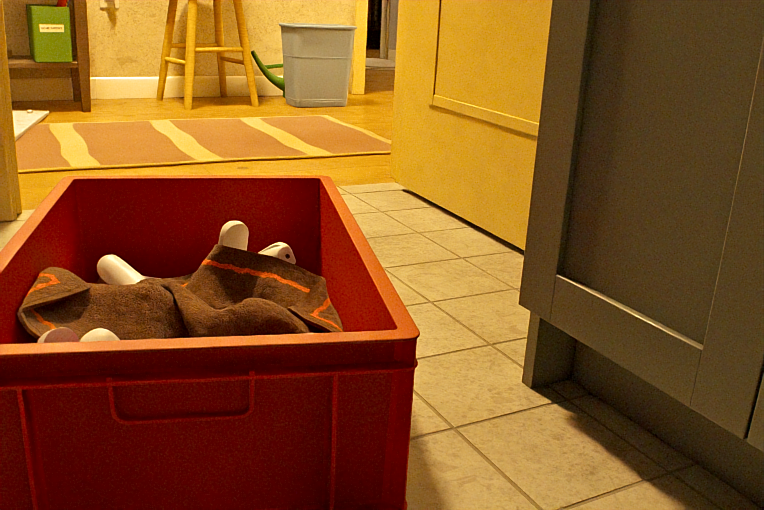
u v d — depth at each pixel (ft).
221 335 2.506
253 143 7.044
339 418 1.990
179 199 3.396
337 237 2.967
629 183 2.216
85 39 8.162
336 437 2.009
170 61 9.203
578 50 2.308
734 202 1.868
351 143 7.244
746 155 1.822
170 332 2.555
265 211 3.493
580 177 2.402
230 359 1.868
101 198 3.324
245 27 9.122
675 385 2.104
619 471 2.341
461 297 3.680
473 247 4.428
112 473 1.913
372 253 2.506
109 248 3.399
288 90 9.594
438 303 3.584
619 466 2.367
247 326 2.559
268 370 1.874
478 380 2.872
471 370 2.948
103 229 3.367
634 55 2.142
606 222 2.319
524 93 4.141
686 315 2.076
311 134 7.639
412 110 5.351
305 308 2.824
